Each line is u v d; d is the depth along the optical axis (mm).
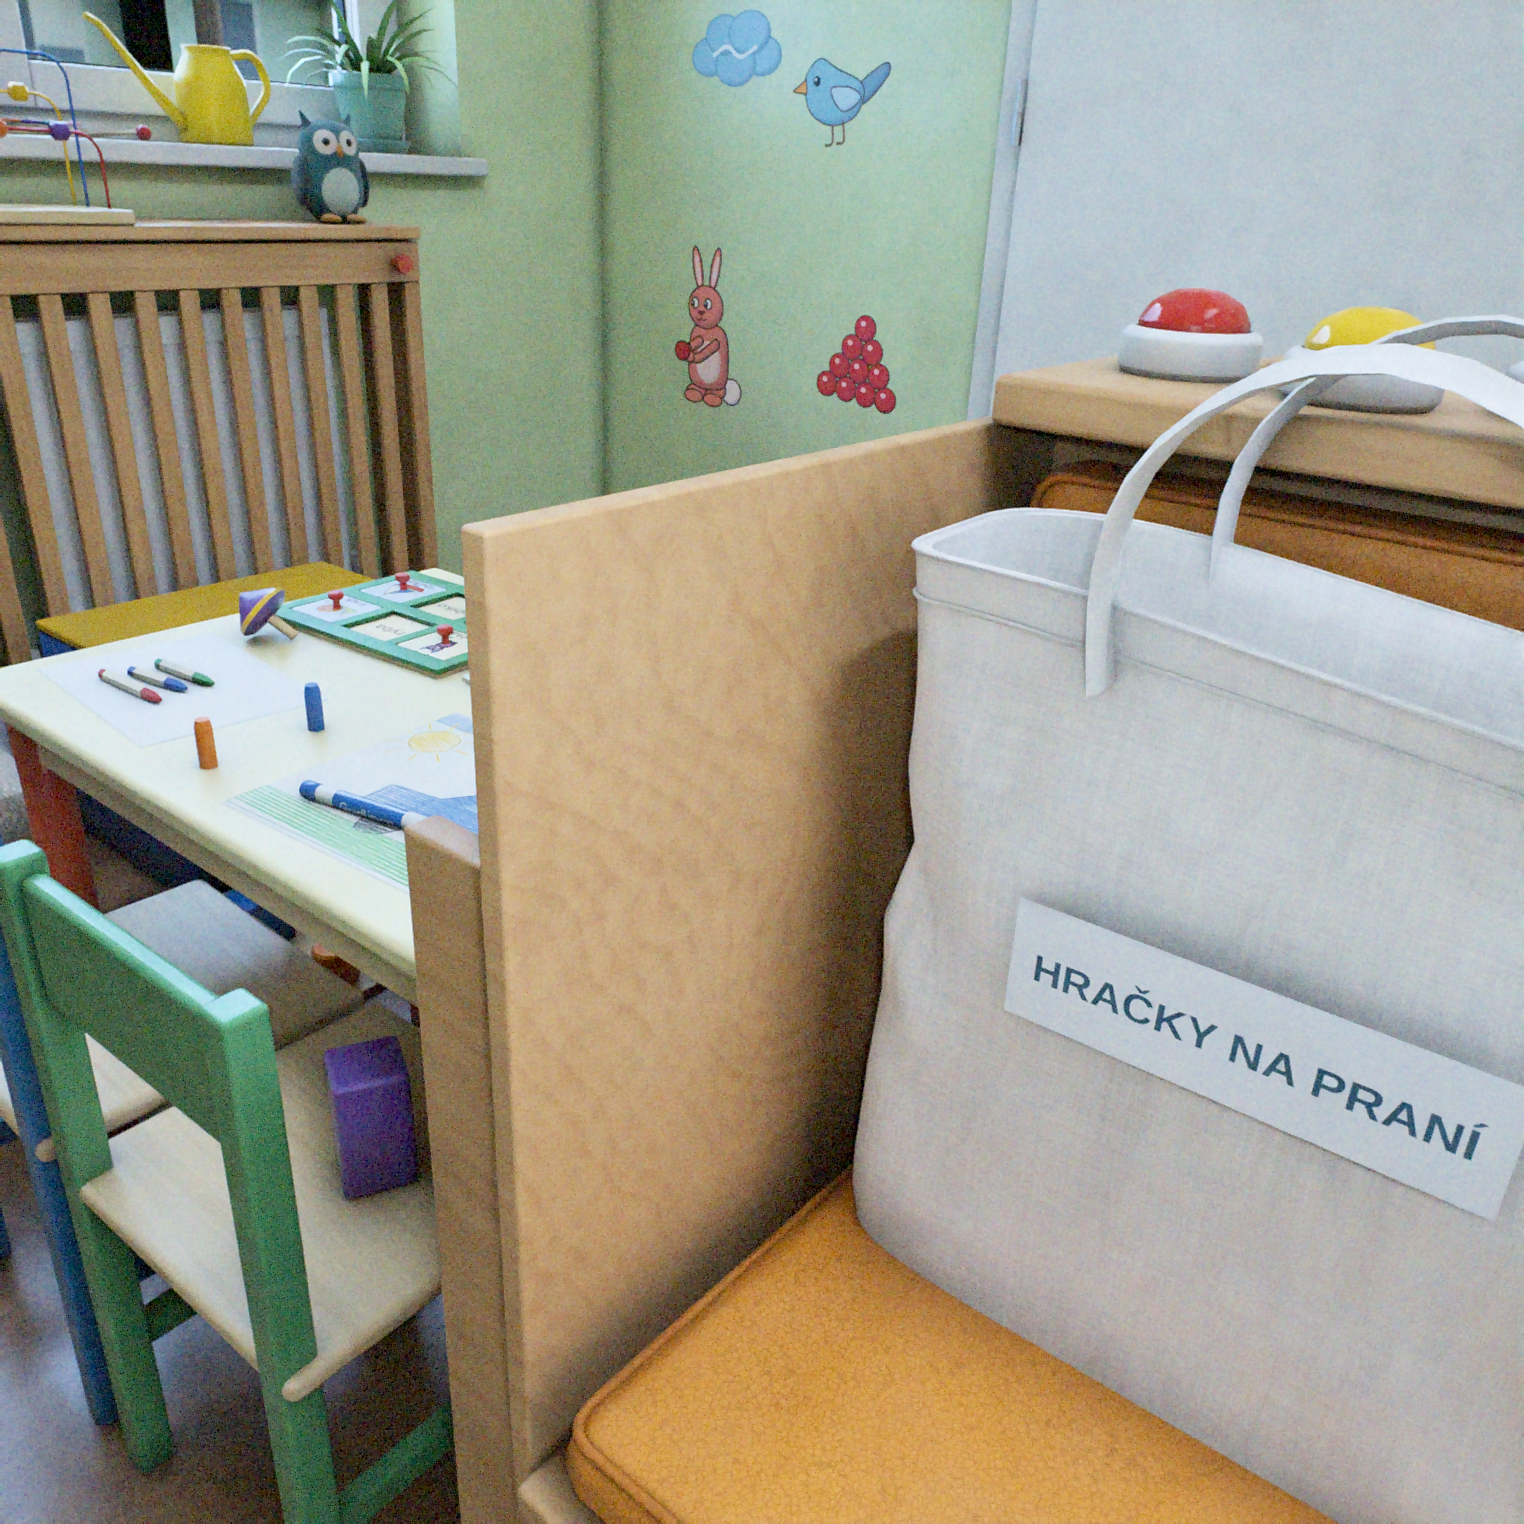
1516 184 1603
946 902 509
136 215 1927
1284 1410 485
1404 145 1666
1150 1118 476
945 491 562
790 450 2484
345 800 847
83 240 1700
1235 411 502
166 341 1884
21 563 1948
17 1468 954
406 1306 763
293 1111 908
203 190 1992
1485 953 388
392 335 2180
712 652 468
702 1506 478
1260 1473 497
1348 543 504
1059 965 468
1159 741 430
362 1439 986
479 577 377
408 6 2295
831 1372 533
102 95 1969
